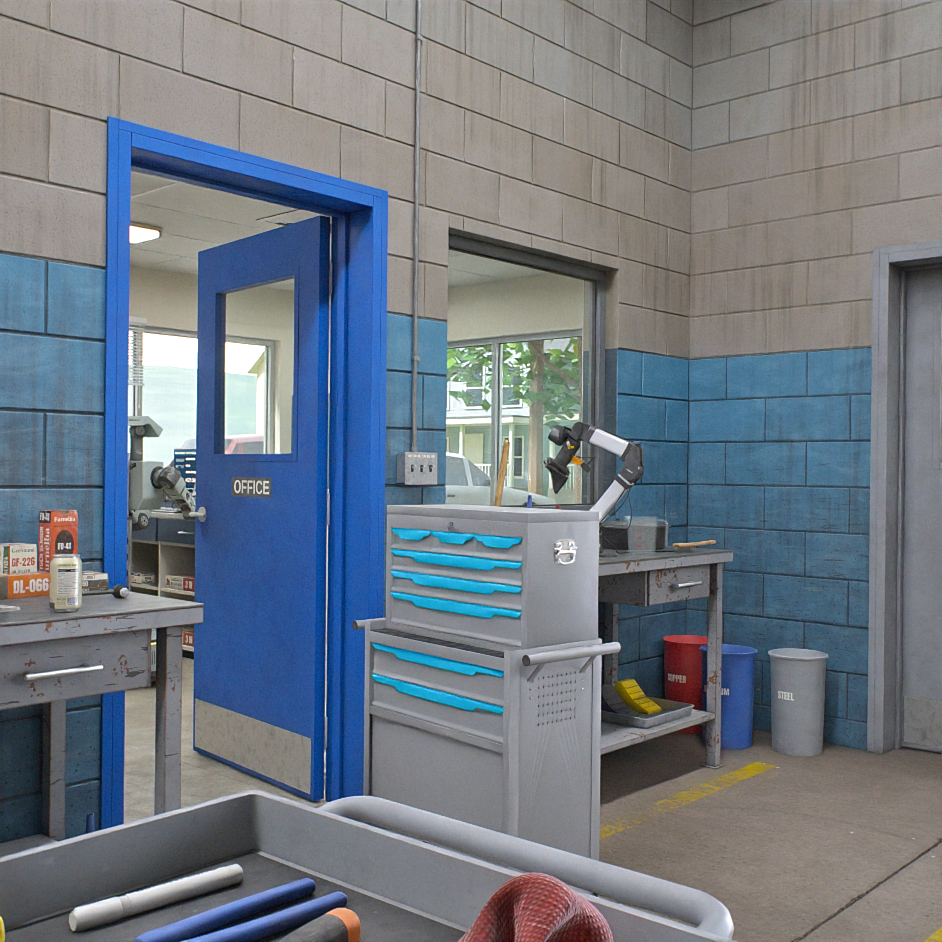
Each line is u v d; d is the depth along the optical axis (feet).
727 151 16.954
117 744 10.011
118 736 10.018
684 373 17.299
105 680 7.815
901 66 15.149
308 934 2.377
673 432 17.072
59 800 9.416
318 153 11.751
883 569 15.217
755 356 16.606
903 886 10.352
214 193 20.187
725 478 16.956
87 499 9.814
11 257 9.283
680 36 17.121
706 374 17.177
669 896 2.538
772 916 9.618
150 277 27.825
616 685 14.563
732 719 15.360
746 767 14.464
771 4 16.468
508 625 9.134
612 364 16.003
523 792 8.881
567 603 9.235
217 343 14.543
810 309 16.015
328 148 11.854
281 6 11.367
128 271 10.050
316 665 12.698
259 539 13.641
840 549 15.683
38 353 9.467
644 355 16.450
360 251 12.437
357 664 12.425
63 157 9.618
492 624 9.287
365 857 2.850
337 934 2.413
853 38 15.606
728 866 10.826
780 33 16.365
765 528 16.481
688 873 10.626
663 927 2.271
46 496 9.530
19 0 9.315
